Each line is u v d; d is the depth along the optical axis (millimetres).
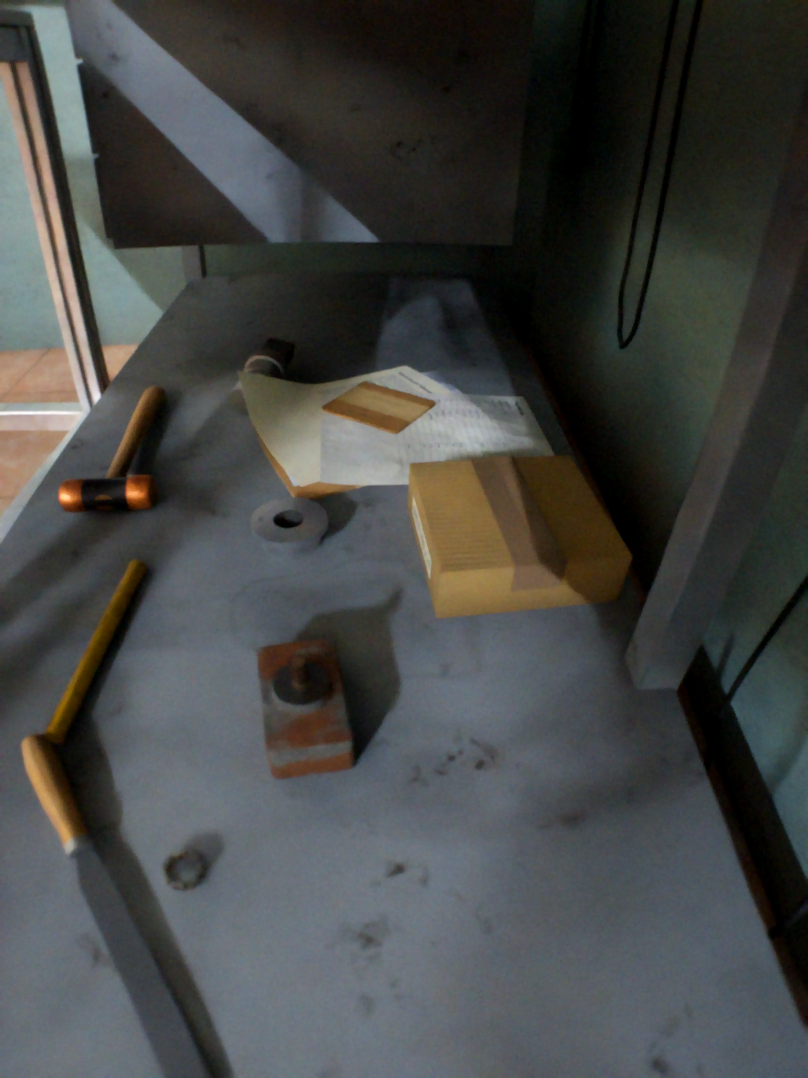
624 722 491
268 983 333
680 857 399
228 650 540
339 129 811
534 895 381
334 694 462
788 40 497
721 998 326
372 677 524
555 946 354
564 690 517
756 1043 309
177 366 984
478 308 1218
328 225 897
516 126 815
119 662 523
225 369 975
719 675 676
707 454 403
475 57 756
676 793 439
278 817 421
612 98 922
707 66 634
